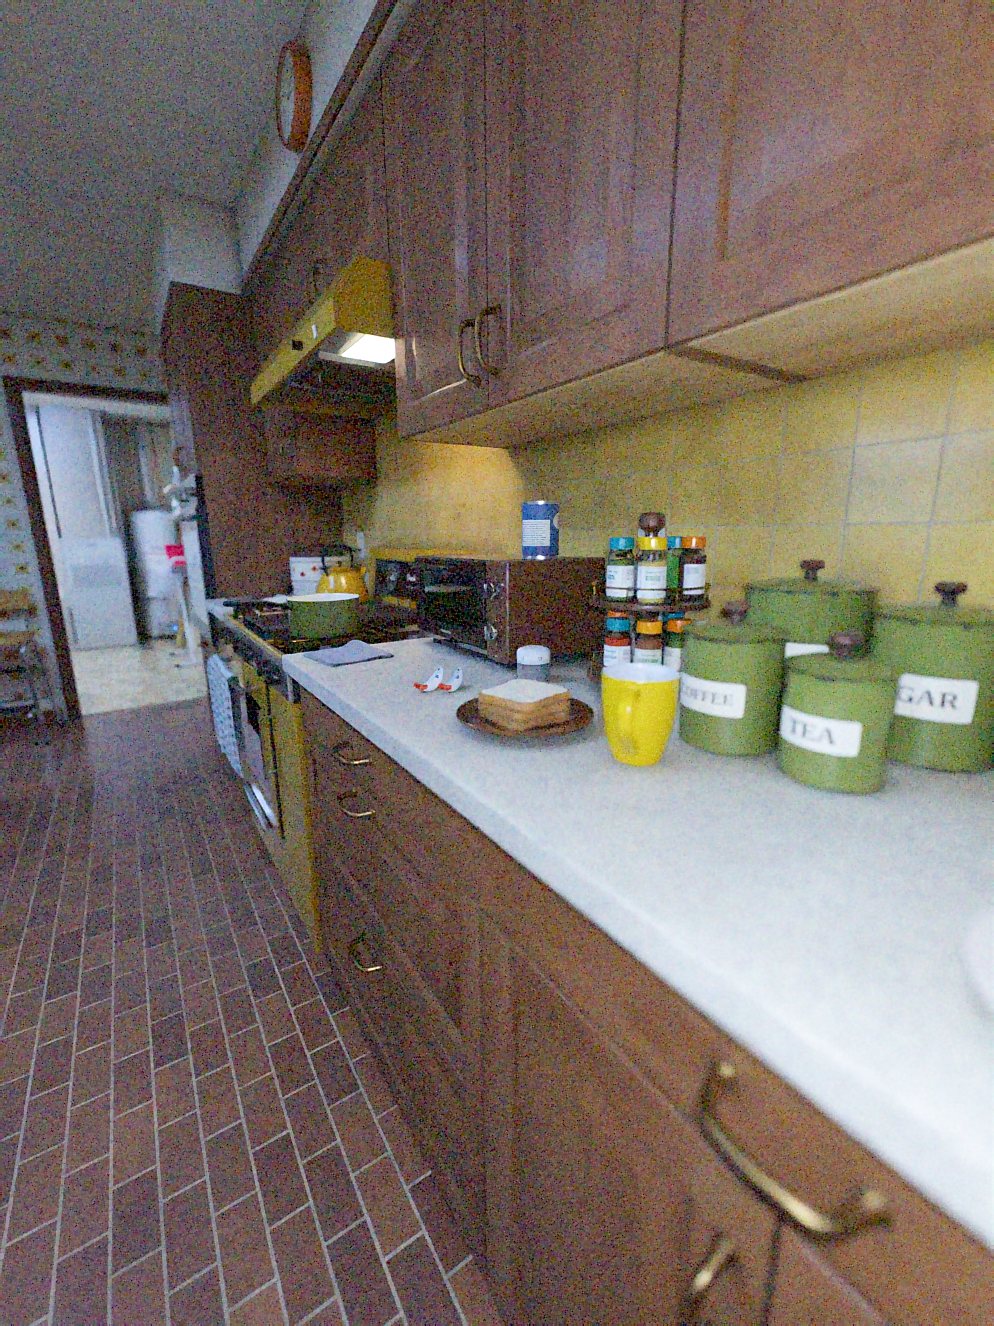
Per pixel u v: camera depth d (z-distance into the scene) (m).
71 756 3.100
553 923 0.556
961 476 0.712
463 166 0.990
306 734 1.320
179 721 3.663
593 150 0.740
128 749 3.192
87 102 1.680
